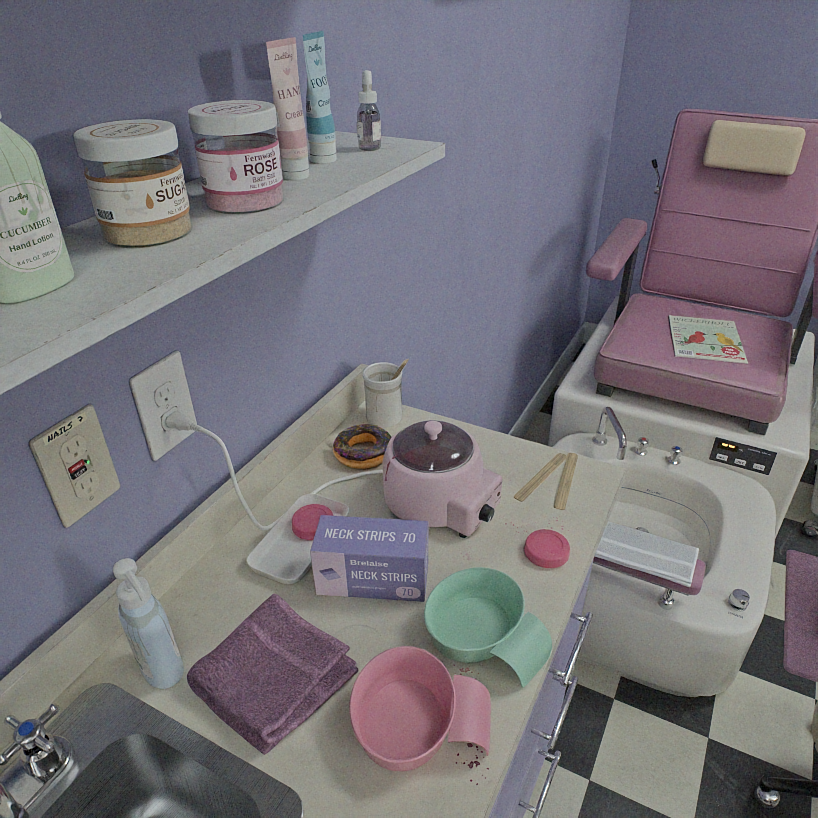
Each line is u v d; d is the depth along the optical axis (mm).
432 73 1279
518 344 2315
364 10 1034
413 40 1186
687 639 1569
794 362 2270
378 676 788
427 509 985
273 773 713
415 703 775
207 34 776
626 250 2114
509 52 1586
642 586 1642
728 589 1631
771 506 1873
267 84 887
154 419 854
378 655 780
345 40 1011
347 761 723
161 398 854
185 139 788
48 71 621
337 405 1215
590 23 2106
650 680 1696
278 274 1015
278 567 951
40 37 606
